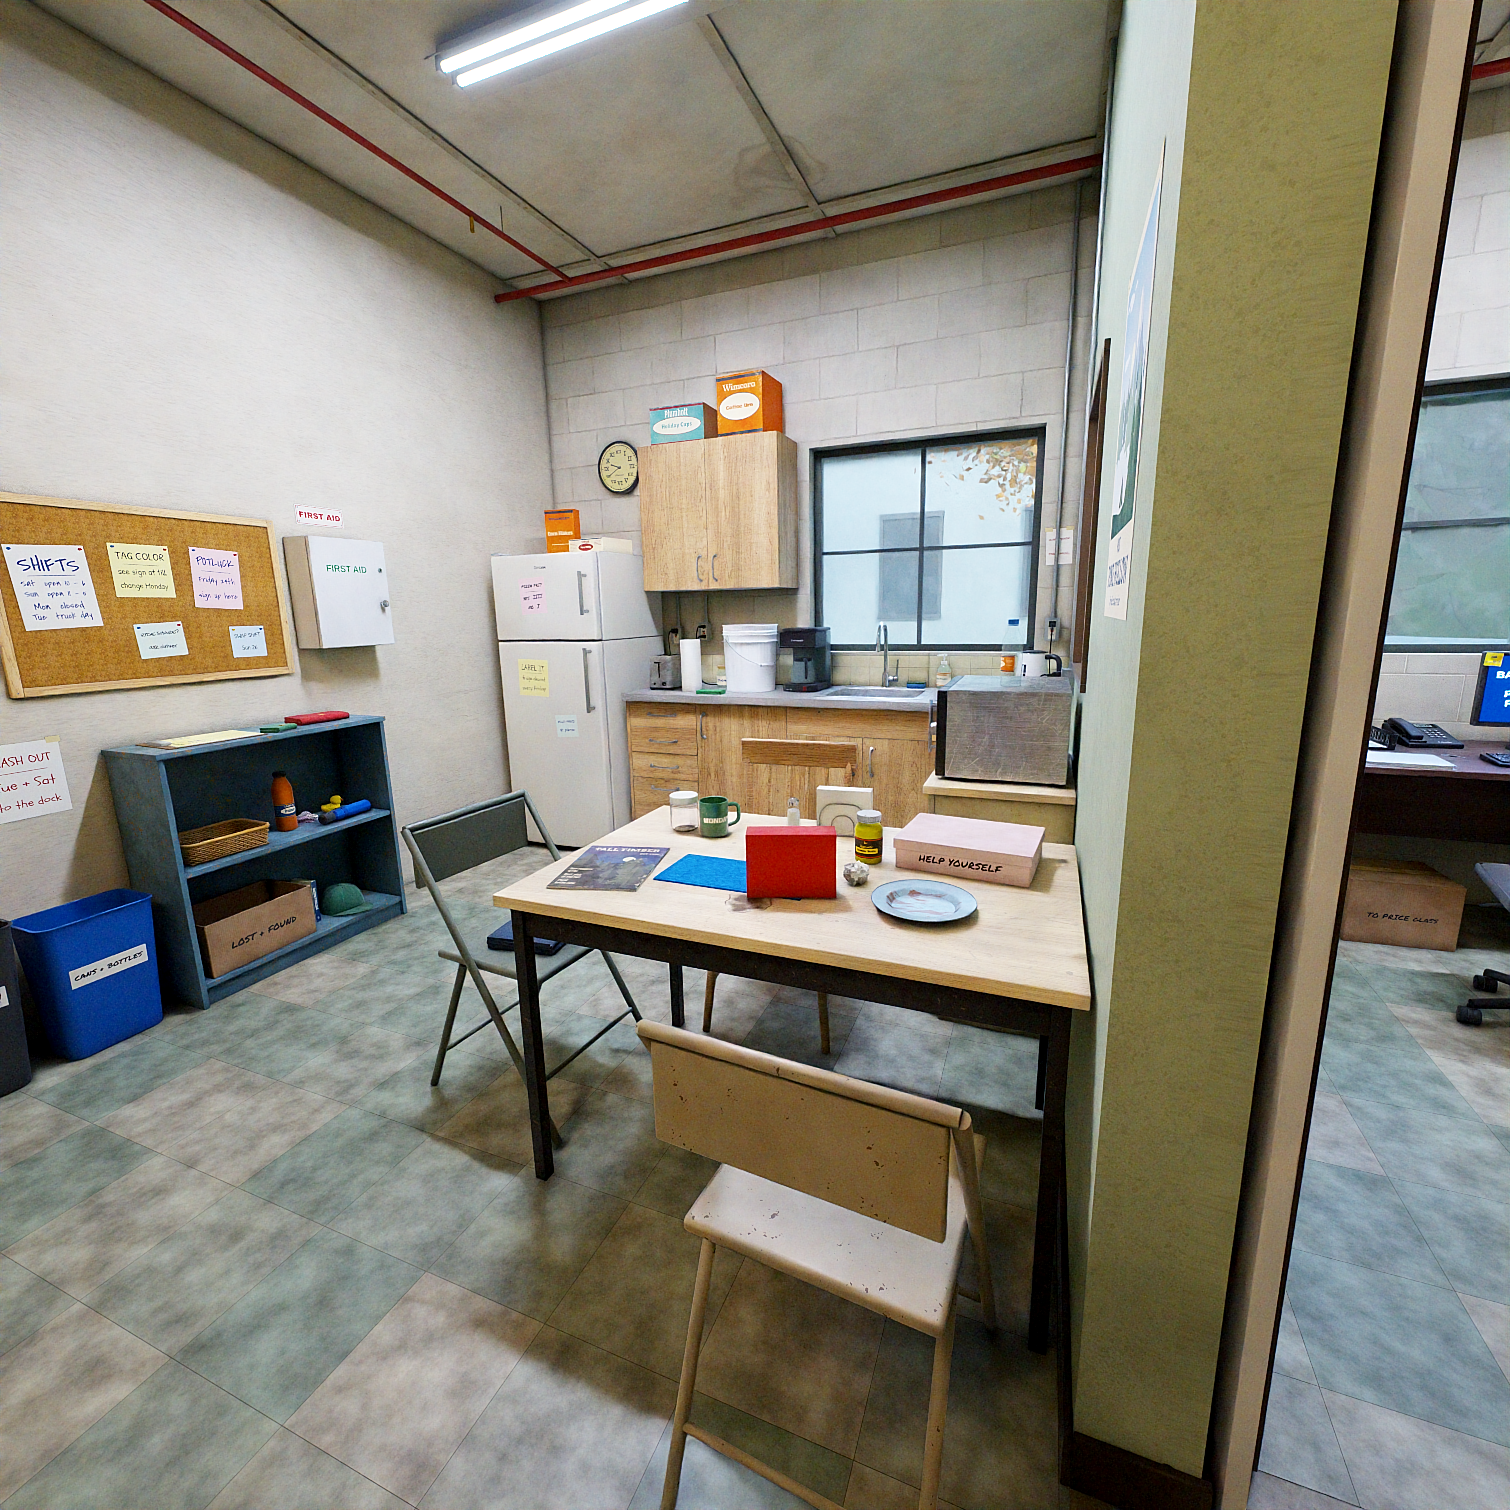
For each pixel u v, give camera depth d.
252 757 2.858
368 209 3.205
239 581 2.771
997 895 1.496
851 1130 0.836
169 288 2.513
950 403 3.526
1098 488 1.845
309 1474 1.127
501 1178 1.711
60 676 2.286
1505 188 2.668
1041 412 3.384
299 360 2.954
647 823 2.053
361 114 2.651
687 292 3.920
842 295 3.621
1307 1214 1.566
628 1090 2.017
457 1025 2.353
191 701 2.652
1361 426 0.762
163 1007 2.498
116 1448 1.168
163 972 2.529
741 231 3.525
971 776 2.203
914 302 3.501
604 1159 1.764
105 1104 2.002
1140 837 0.890
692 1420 1.192
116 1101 2.013
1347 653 0.775
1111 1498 1.066
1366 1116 1.858
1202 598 0.817
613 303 4.096
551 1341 1.326
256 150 2.754
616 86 2.536
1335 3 0.684
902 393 3.601
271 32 2.272
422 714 3.641
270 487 2.874
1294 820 0.889
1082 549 2.569
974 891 1.519
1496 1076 2.003
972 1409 1.200
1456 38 0.657
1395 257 0.706
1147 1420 1.035
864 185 3.161
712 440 3.683
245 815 2.846
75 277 2.274
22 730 2.217
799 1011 2.395
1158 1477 1.031
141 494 2.470
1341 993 2.438
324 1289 1.437
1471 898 3.114
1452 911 2.680
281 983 2.646
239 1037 2.310
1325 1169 1.689
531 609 3.798
